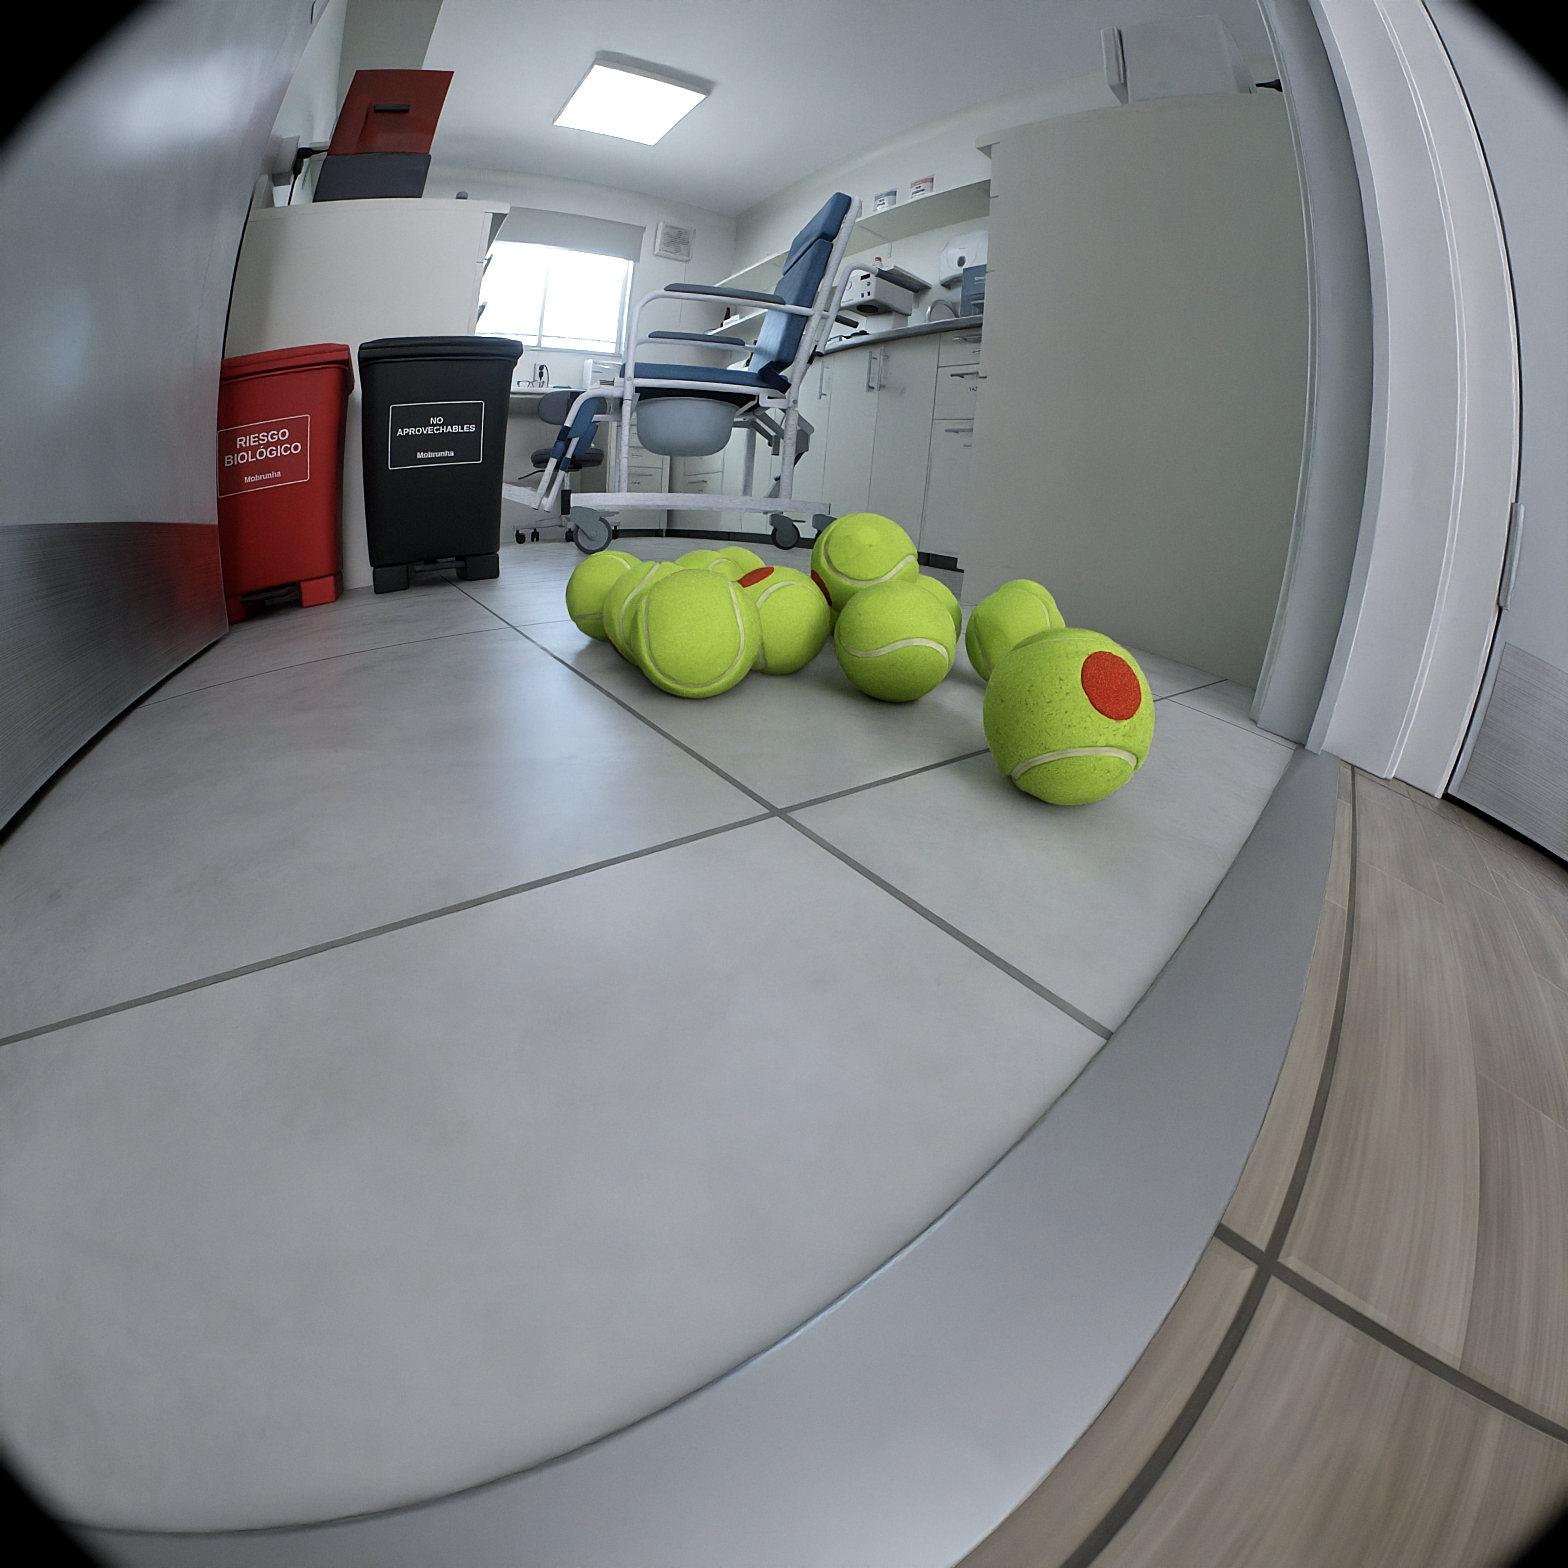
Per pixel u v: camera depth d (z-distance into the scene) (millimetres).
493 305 2294
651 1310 57
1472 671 252
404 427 640
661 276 2740
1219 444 513
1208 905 152
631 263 2599
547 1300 56
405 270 632
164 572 286
